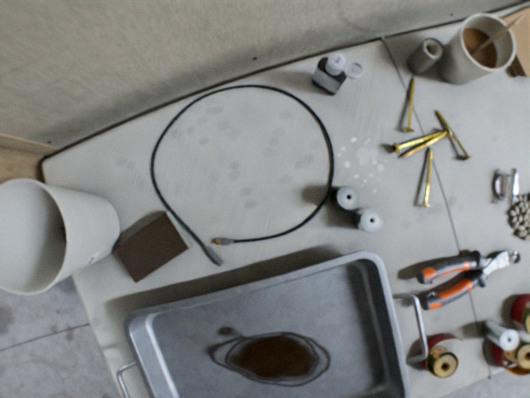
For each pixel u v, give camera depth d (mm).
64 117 381
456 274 399
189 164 403
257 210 401
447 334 387
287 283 394
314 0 327
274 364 388
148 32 285
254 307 393
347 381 389
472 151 406
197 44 346
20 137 376
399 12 410
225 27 330
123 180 402
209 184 402
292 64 411
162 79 399
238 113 406
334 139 405
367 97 407
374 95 408
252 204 401
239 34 356
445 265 376
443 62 390
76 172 402
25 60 245
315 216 401
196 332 391
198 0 266
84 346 1113
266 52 430
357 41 483
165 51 334
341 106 407
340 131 405
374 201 402
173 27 294
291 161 403
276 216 401
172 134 404
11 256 292
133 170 402
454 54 357
